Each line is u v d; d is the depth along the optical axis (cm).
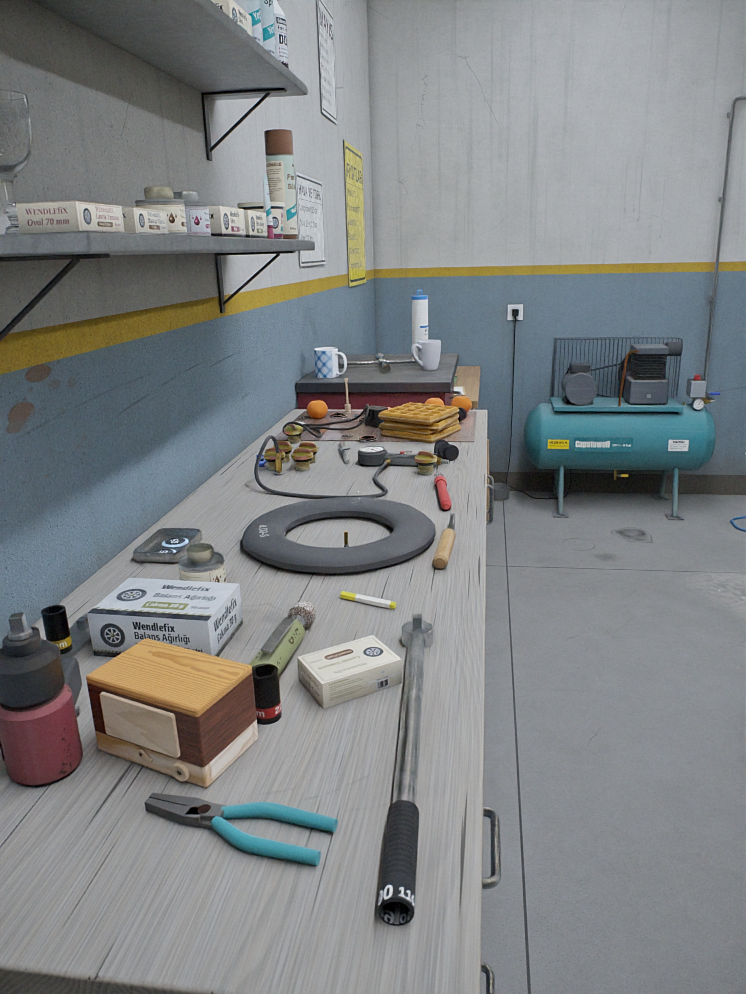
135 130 135.3
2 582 100.4
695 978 148.4
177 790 72.6
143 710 72.7
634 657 266.6
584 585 324.5
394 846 61.5
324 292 295.7
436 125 395.7
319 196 280.7
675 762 211.7
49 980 54.3
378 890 60.6
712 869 174.7
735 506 416.3
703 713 233.4
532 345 424.7
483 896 169.5
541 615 299.1
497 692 248.0
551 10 371.9
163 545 133.5
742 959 152.1
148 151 140.8
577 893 169.4
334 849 64.9
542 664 263.9
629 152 387.2
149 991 53.1
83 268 119.0
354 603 110.6
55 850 65.5
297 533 138.9
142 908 59.4
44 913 59.1
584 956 154.1
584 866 176.9
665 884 171.0
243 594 114.5
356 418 226.4
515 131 391.5
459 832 66.4
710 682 249.9
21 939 56.8
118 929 57.5
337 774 74.3
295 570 120.9
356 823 67.8
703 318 407.7
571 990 147.0
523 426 440.0
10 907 59.7
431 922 57.5
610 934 158.9
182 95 155.6
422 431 201.3
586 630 286.4
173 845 65.8
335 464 183.4
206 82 155.8
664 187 390.1
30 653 71.1
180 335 157.6
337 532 138.8
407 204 410.2
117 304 130.4
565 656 268.6
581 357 423.1
